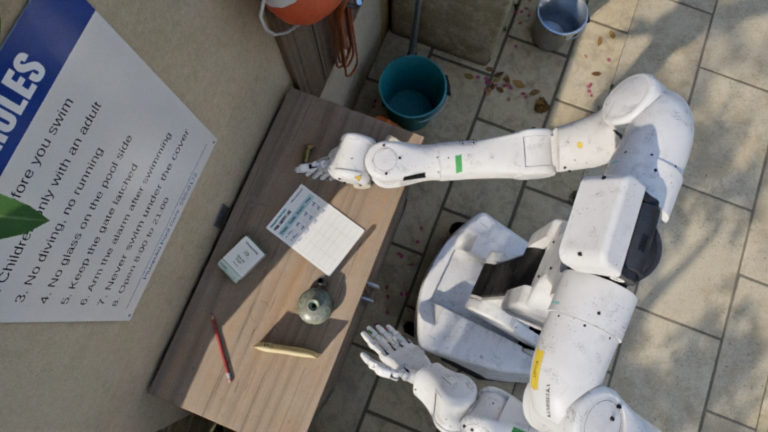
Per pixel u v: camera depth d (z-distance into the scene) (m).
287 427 1.197
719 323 2.141
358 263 1.280
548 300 0.930
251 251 1.257
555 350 0.646
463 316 1.843
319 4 1.014
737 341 2.125
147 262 0.995
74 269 0.780
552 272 0.812
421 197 2.243
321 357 1.231
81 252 0.781
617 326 0.641
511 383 2.084
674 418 2.060
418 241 2.199
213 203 1.207
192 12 0.835
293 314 1.252
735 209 2.245
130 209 0.868
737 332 2.132
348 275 1.273
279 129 1.352
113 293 0.915
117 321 0.973
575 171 2.275
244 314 1.251
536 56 2.391
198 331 1.242
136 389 1.173
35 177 0.634
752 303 2.158
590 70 2.378
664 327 2.135
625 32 2.423
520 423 0.863
